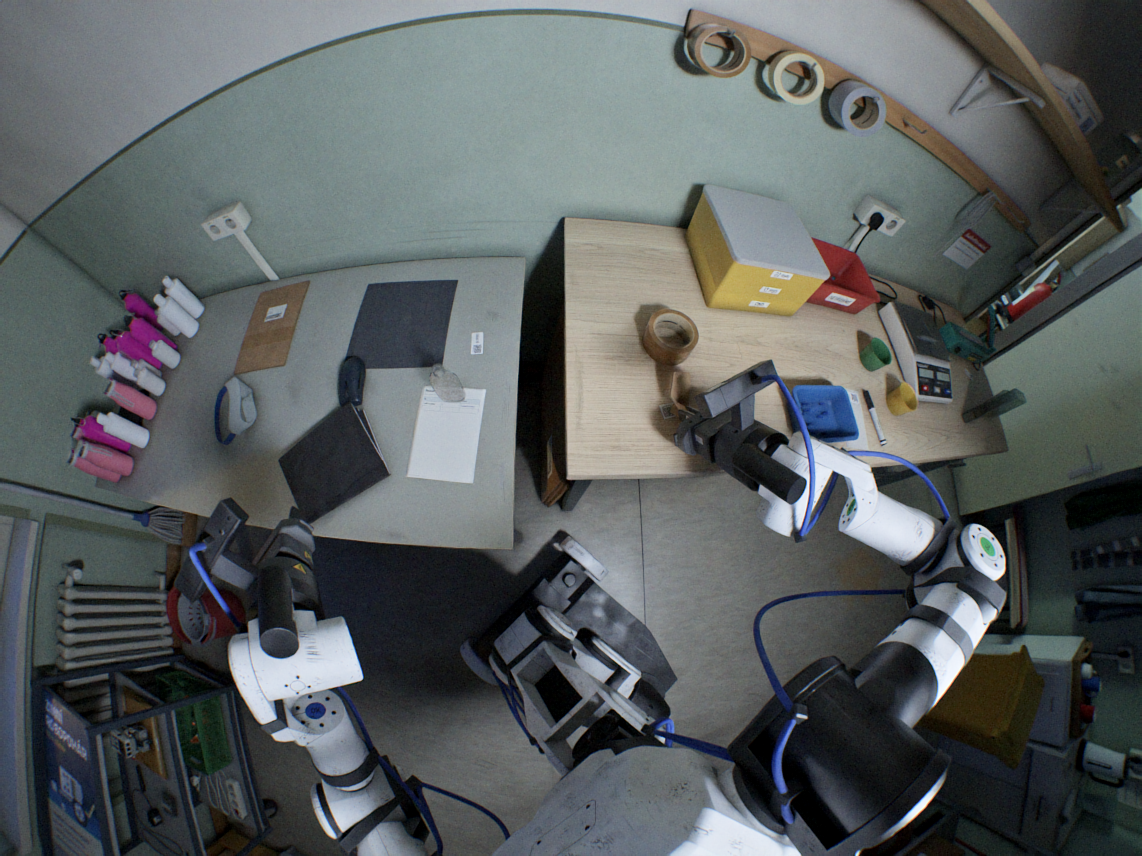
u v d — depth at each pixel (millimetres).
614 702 488
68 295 396
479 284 871
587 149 629
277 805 723
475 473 710
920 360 691
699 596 1324
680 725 1129
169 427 654
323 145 514
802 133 519
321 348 777
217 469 643
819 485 360
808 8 254
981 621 173
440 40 365
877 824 77
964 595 199
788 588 1350
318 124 461
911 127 386
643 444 611
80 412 514
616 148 625
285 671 192
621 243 773
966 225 535
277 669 189
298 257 810
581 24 364
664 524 1416
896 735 120
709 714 1148
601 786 216
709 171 663
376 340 794
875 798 92
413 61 394
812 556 1405
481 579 1287
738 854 111
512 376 789
